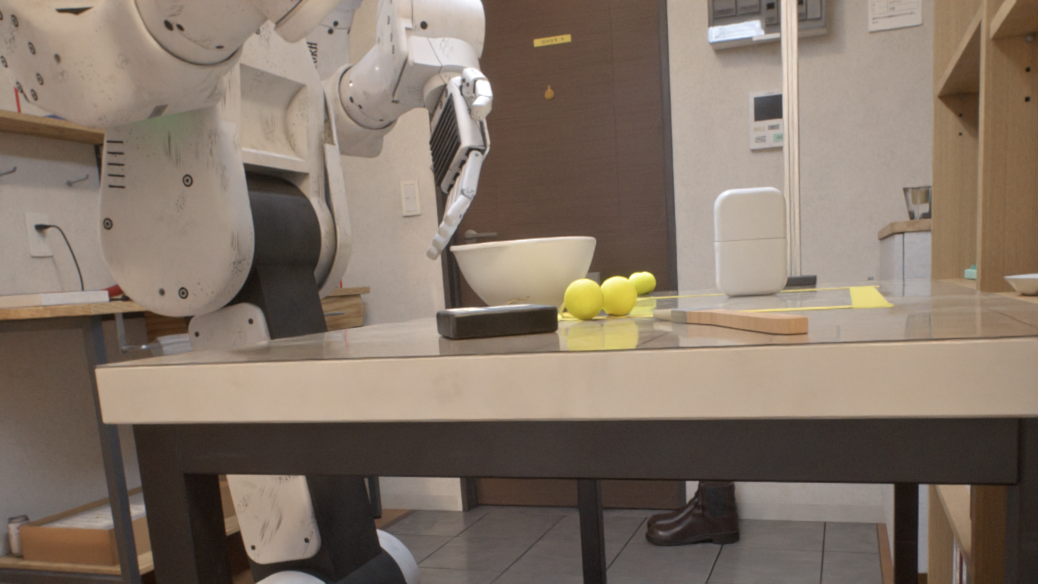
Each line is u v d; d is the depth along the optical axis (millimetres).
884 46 2499
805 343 361
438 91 849
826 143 2593
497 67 2918
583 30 2810
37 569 2192
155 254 808
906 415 352
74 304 1976
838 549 2524
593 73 2825
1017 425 350
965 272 1489
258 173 908
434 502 3227
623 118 2822
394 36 838
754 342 375
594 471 408
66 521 2289
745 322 442
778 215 871
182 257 800
